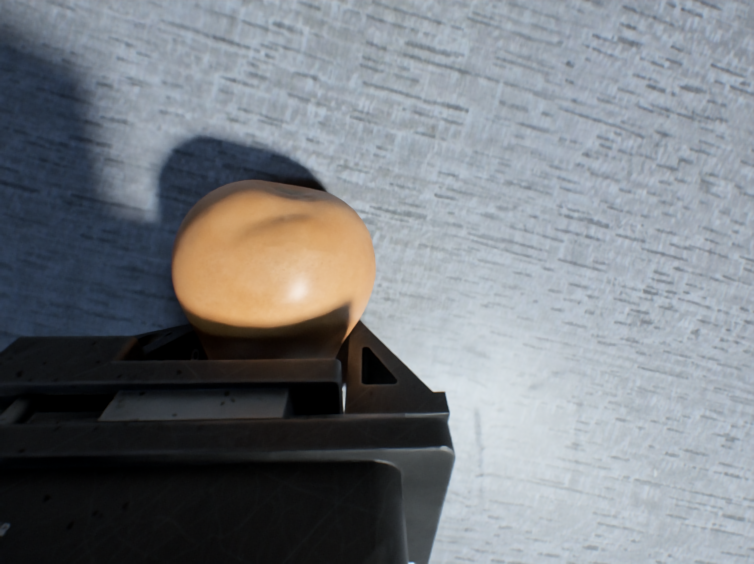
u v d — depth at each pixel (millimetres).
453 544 180
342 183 158
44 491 64
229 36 148
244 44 149
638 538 192
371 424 73
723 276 184
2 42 139
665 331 183
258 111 152
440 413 104
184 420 76
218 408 78
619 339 180
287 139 154
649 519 192
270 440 70
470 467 178
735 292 185
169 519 61
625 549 192
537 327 175
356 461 70
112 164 147
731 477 195
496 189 166
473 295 170
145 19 144
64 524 60
